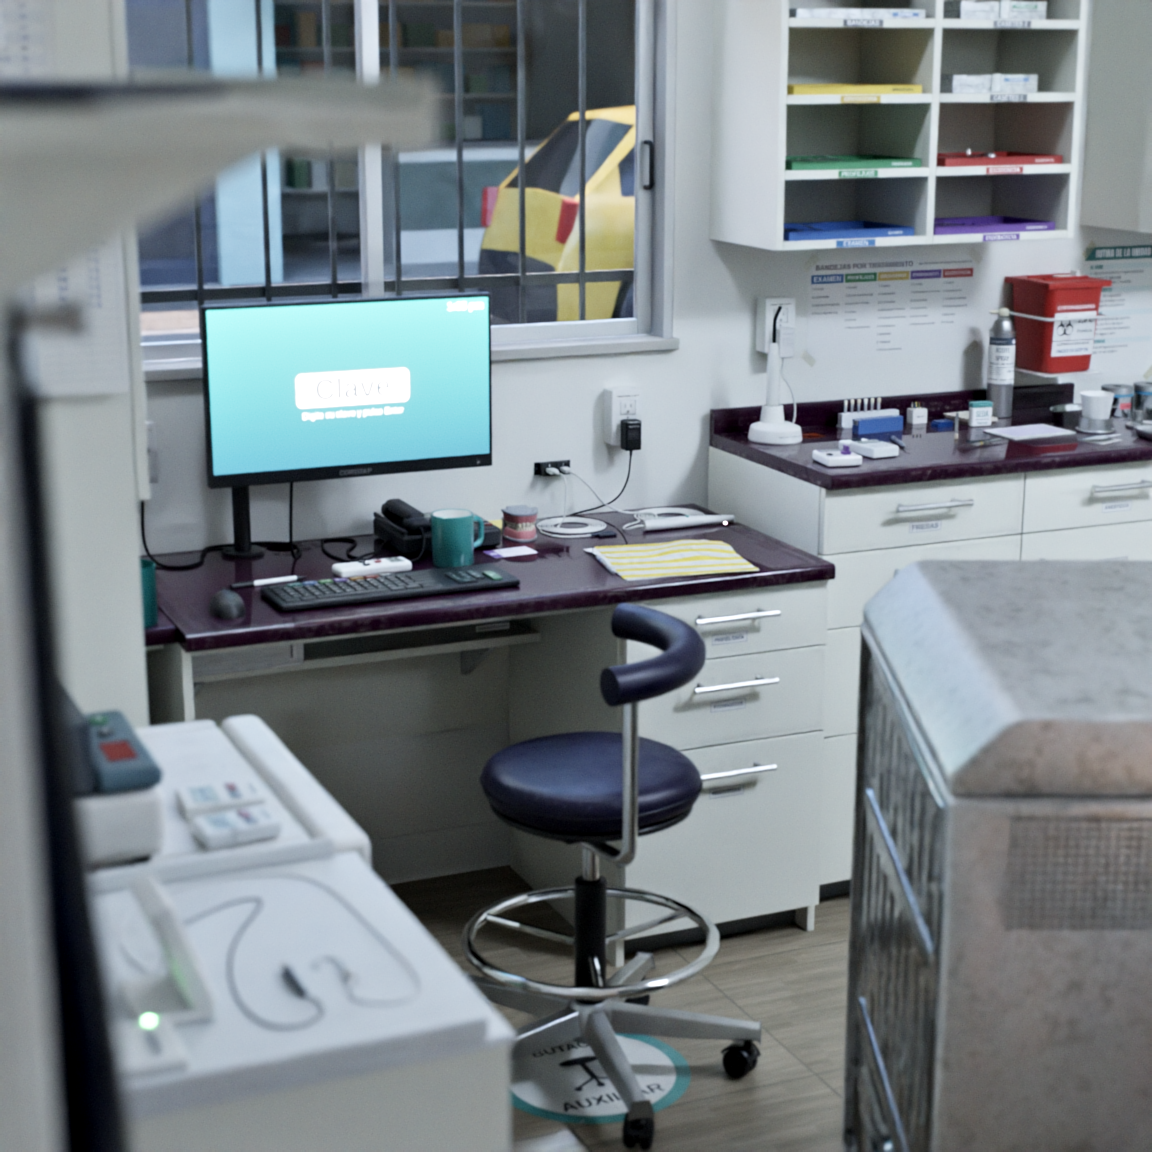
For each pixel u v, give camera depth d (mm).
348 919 1991
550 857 4111
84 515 2549
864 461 3980
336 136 850
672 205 4154
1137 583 2772
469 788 4277
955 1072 2301
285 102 951
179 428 3854
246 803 2289
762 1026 3621
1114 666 2395
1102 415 4271
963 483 3997
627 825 3104
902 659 2624
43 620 941
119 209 828
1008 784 2230
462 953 3916
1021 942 2261
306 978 1864
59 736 952
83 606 2576
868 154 4248
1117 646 2476
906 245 4396
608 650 3738
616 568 3757
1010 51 4330
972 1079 2303
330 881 2083
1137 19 4316
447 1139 1761
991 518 4043
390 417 3739
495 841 4324
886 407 4429
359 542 3968
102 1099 933
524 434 4141
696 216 4181
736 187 4073
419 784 4229
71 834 939
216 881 2081
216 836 2190
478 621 3574
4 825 800
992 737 2220
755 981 3797
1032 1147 2324
